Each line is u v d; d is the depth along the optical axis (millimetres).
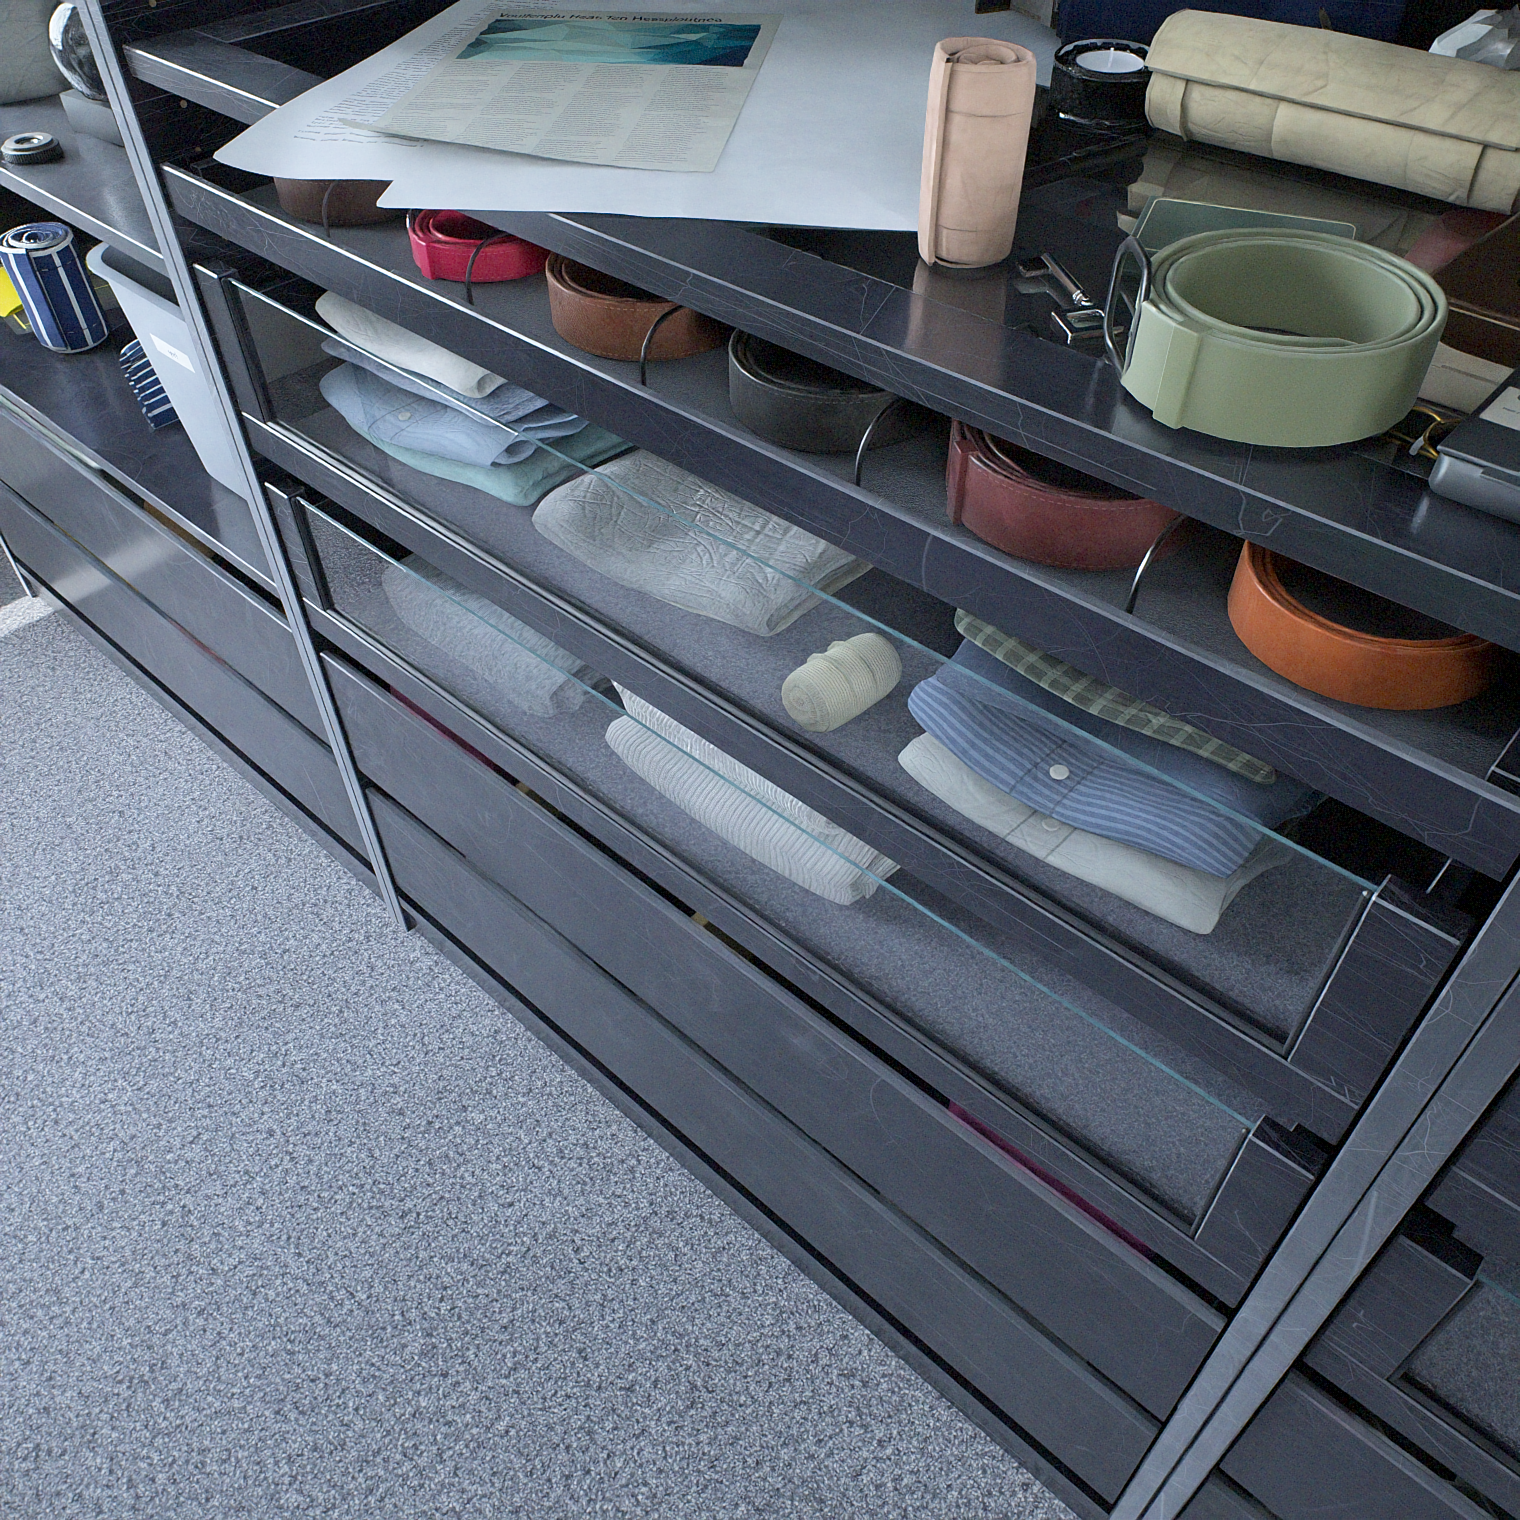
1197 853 646
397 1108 1372
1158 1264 936
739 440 633
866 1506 1093
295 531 1106
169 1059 1419
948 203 569
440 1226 1277
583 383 697
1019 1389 1016
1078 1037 852
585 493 893
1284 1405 759
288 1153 1335
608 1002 1195
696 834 987
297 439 1008
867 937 914
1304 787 636
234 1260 1254
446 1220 1281
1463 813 463
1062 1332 910
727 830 952
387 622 1180
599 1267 1245
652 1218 1280
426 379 959
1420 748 509
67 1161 1332
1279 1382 820
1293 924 678
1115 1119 809
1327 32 645
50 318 1521
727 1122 1148
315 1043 1431
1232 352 452
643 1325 1205
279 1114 1368
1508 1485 653
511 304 804
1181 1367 819
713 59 815
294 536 1114
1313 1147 642
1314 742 492
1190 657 511
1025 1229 866
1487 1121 534
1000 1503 1094
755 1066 1036
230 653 1441
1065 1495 1078
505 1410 1152
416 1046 1427
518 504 957
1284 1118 808
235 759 1680
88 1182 1315
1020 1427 1072
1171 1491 916
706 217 634
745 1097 1096
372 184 876
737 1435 1135
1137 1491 956
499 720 1059
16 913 1570
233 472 1293
